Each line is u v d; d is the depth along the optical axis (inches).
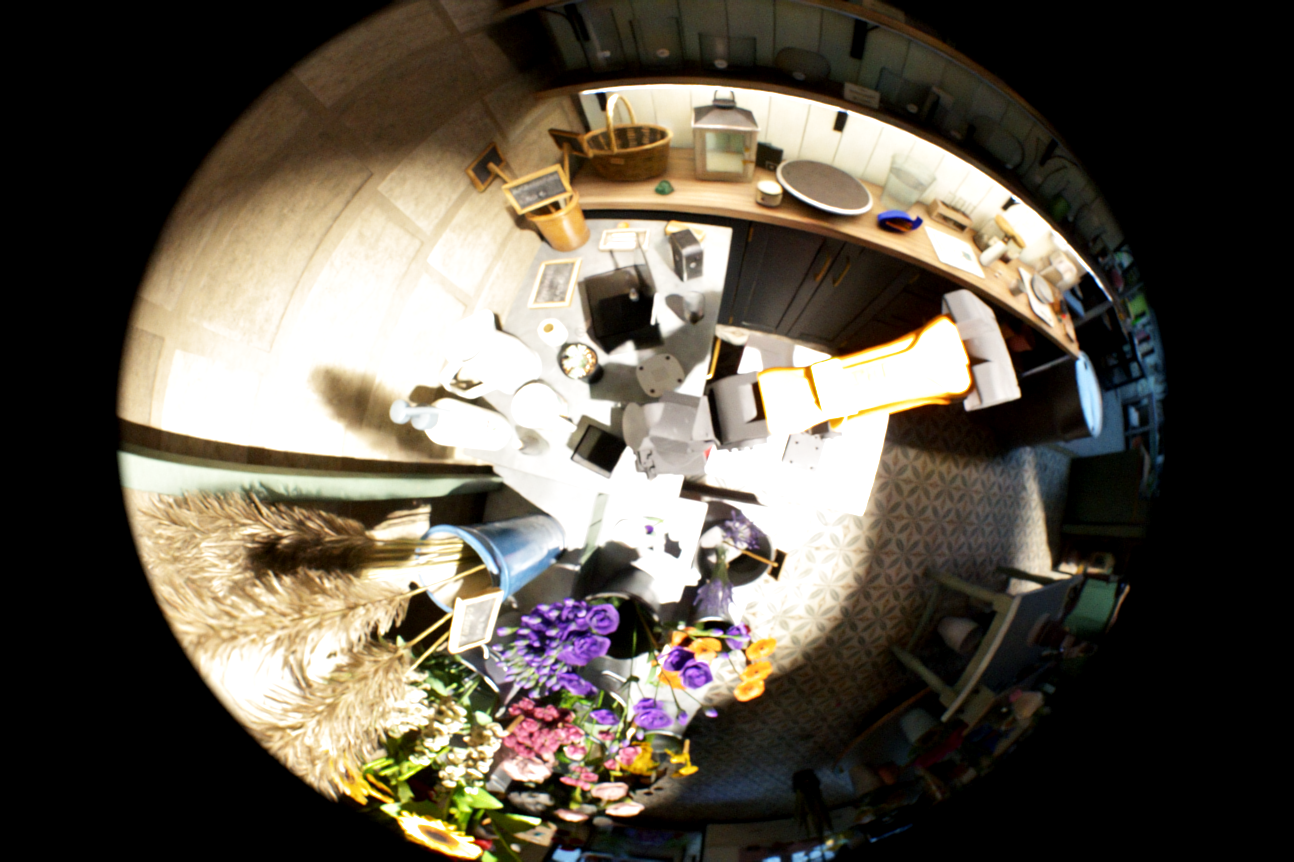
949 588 36.10
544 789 15.42
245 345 6.74
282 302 8.29
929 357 6.65
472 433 20.56
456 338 20.46
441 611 24.85
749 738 40.59
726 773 37.51
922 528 45.56
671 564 35.72
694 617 34.89
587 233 27.47
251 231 4.42
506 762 15.76
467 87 10.63
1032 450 41.14
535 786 15.56
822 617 45.84
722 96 19.01
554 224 23.78
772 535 50.63
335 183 7.79
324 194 7.57
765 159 24.75
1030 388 32.66
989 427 45.58
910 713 24.88
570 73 16.06
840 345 49.47
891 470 49.00
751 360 22.99
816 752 35.29
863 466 20.39
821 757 34.16
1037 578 22.94
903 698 34.27
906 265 24.76
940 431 48.20
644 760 23.51
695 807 32.93
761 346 23.07
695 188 26.71
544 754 17.35
